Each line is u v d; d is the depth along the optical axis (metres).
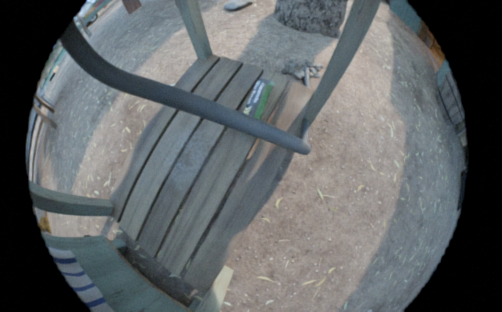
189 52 0.810
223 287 0.365
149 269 0.512
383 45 0.815
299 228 0.542
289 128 0.451
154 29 0.959
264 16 0.886
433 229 0.423
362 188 0.561
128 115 0.719
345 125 0.637
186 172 0.433
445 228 0.367
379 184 0.557
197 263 0.365
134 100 0.742
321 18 0.712
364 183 0.566
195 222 0.397
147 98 0.177
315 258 0.505
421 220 0.470
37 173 0.725
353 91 0.683
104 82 0.137
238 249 0.534
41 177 0.692
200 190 0.419
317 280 0.477
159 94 0.176
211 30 0.862
